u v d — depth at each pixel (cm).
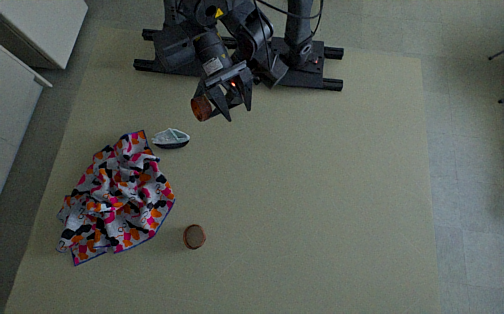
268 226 81.2
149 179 83.2
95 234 77.6
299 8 64.9
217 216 81.9
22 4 149.0
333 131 90.2
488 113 183.2
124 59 97.8
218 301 75.2
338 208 82.9
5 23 147.4
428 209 83.0
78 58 193.5
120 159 84.0
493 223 162.1
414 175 86.0
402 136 89.9
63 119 179.7
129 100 93.0
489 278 153.2
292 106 92.8
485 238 159.6
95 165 83.4
